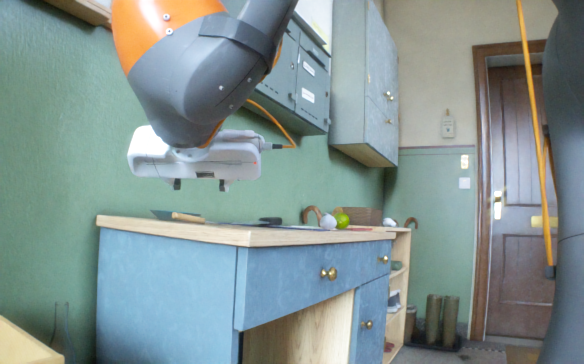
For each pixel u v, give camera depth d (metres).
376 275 1.137
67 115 0.652
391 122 2.163
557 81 0.266
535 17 2.346
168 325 0.580
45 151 0.612
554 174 0.322
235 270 0.525
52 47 0.612
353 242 0.930
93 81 0.701
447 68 2.656
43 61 0.599
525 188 2.449
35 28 0.579
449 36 2.671
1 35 0.528
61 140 0.642
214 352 0.525
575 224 0.246
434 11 2.753
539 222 2.361
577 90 0.244
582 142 0.263
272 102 1.125
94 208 0.711
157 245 0.614
